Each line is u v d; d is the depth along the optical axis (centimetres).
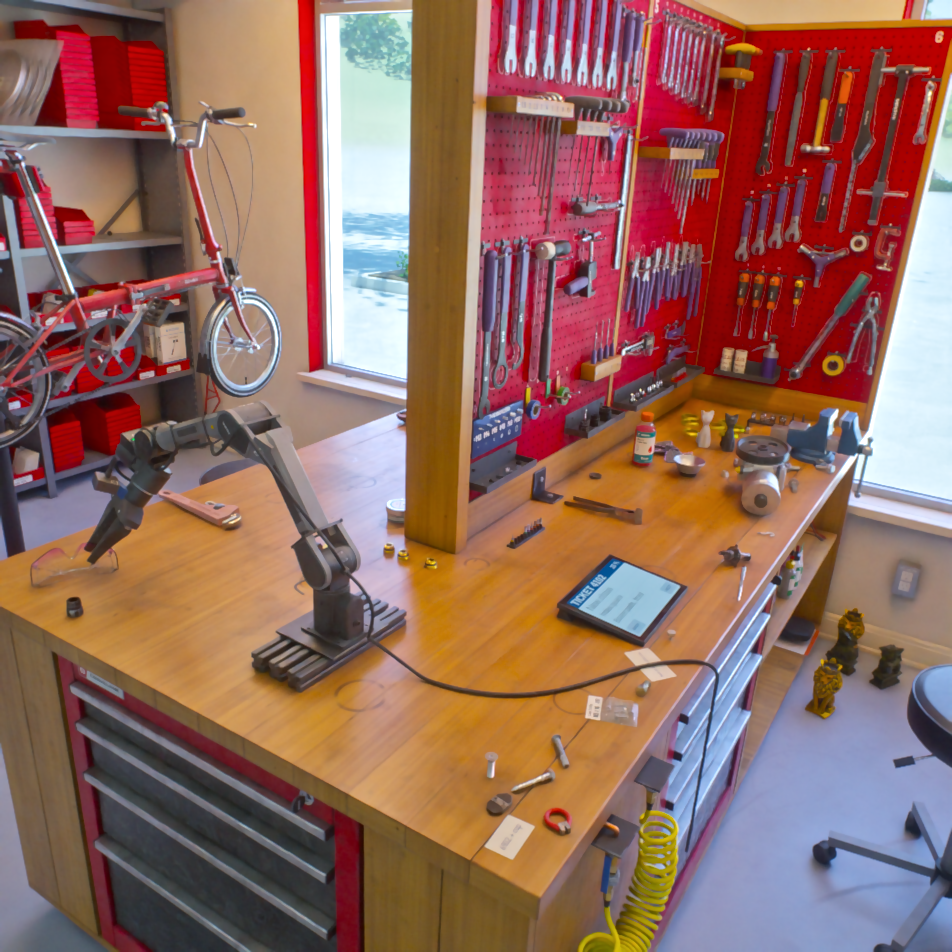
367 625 147.9
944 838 230.7
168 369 451.0
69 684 152.3
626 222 222.9
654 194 235.1
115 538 163.5
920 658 306.2
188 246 442.5
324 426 436.9
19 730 172.6
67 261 422.4
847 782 249.5
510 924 108.4
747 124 271.9
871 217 257.9
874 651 313.6
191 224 446.4
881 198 257.8
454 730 128.9
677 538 195.9
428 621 157.6
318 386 430.9
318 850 128.8
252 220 422.0
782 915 205.0
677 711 139.4
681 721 152.5
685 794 177.5
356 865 123.3
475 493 189.3
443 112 153.5
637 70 207.6
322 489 213.4
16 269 370.3
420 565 178.0
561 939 120.3
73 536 183.3
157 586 165.1
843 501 297.1
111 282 449.5
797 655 294.8
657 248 241.6
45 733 166.4
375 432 256.0
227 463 301.0
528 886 102.6
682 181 250.6
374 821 114.2
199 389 471.0
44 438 400.0
